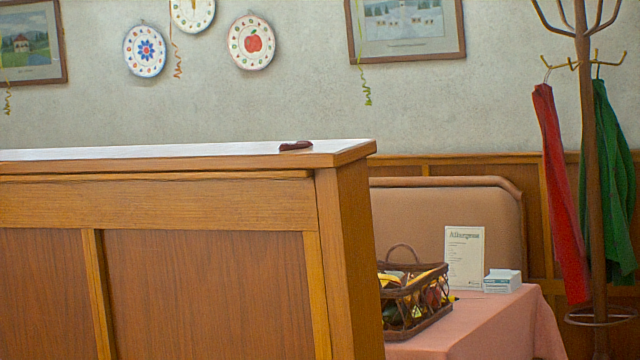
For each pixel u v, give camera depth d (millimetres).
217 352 2211
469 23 5262
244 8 5752
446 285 4762
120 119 6185
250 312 2164
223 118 5906
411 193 5356
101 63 6181
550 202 4846
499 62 5230
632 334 5153
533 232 5282
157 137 6100
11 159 2328
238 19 5746
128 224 2233
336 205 2031
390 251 4552
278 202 2081
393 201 5386
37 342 2407
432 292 4334
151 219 2207
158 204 2195
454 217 5251
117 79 6152
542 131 4794
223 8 5804
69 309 2354
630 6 4932
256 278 2146
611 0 4964
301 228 2069
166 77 6016
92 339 2340
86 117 6281
